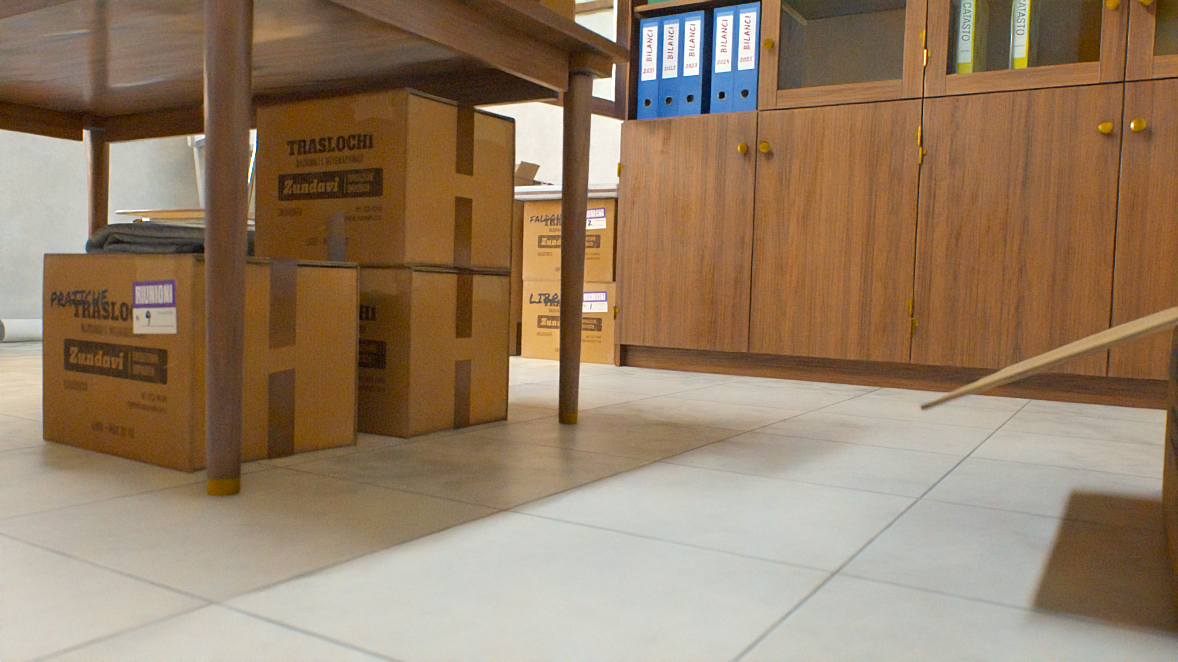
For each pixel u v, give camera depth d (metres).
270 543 0.920
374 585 0.802
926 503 1.193
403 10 1.340
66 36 1.730
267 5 1.495
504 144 1.743
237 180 1.093
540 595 0.789
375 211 1.566
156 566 0.835
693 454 1.500
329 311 1.420
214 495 1.109
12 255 3.505
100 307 1.346
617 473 1.325
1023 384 2.533
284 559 0.868
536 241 3.405
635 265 3.103
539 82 1.664
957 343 2.569
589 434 1.674
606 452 1.494
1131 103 2.334
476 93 1.896
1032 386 2.521
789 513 1.114
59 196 3.646
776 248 2.840
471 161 1.663
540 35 1.623
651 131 3.057
